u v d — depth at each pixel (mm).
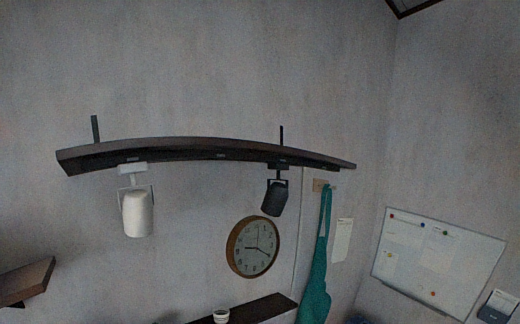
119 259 707
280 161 512
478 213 676
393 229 1204
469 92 465
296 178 845
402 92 718
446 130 638
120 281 748
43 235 550
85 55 328
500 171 510
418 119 731
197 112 547
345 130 804
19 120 353
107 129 476
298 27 445
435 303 1075
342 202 1057
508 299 645
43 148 425
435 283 1042
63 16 248
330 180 935
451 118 589
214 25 382
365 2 423
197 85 493
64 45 292
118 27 312
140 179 602
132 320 848
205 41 409
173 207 698
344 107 725
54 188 499
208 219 779
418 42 506
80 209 567
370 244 1430
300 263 1136
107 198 588
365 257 1484
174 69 439
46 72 314
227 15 370
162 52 395
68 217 562
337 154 866
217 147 403
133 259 730
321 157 505
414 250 1115
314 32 469
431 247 997
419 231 1036
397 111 804
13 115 338
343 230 1178
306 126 718
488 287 736
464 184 685
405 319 1333
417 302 1209
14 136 369
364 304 1658
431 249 1001
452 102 546
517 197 488
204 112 555
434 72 534
